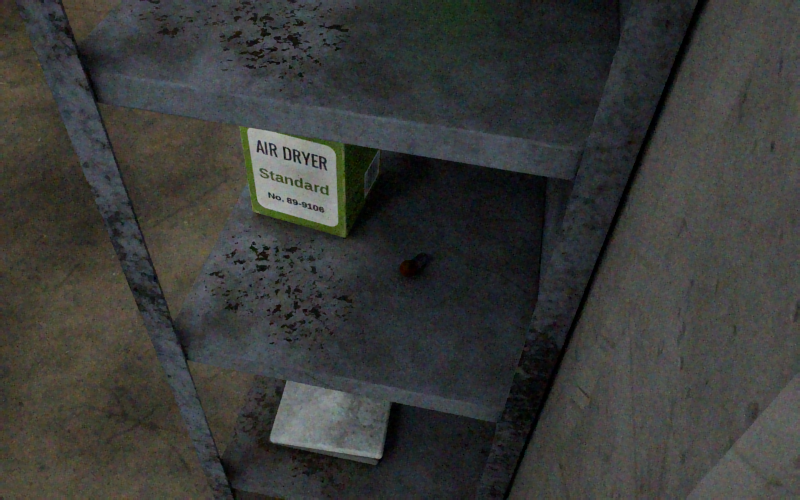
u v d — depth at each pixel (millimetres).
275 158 867
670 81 441
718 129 361
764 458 252
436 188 1012
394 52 561
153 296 723
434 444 1141
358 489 1082
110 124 1865
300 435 1106
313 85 523
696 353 319
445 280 891
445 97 521
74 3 2294
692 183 389
